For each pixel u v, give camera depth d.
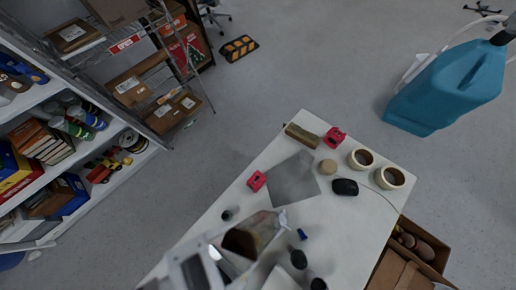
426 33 2.160
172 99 1.737
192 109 1.586
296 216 0.606
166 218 1.322
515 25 0.925
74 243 1.280
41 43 0.860
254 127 1.662
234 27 2.490
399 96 1.487
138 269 1.178
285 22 2.469
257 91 1.879
